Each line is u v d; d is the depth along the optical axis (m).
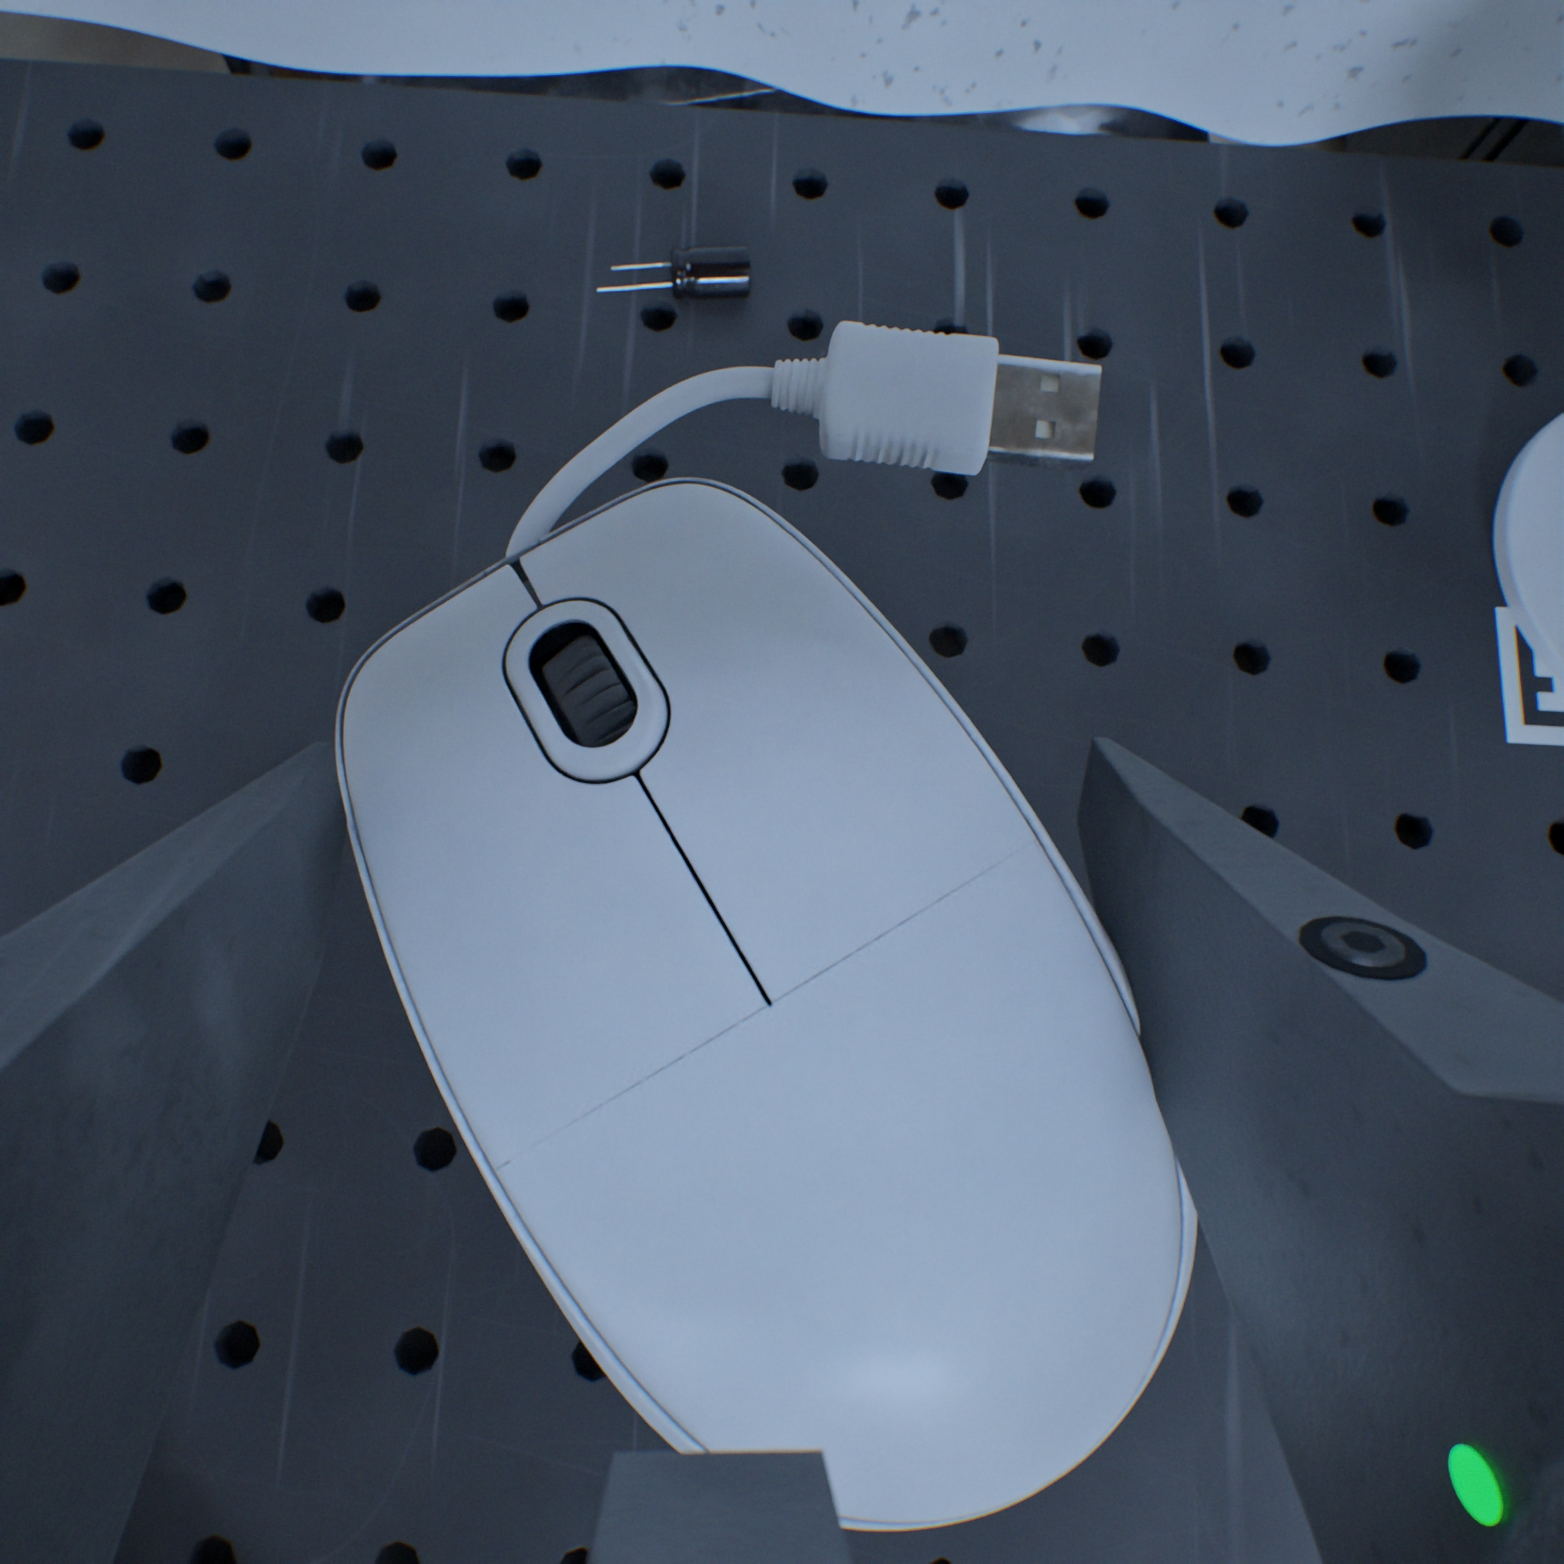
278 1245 0.359
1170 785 0.115
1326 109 0.437
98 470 0.406
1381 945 0.088
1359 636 0.413
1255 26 0.410
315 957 0.119
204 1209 0.102
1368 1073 0.083
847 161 0.443
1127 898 0.116
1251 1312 0.100
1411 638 0.414
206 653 0.395
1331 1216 0.088
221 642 0.396
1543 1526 0.070
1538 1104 0.068
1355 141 1.280
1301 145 1.397
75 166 0.429
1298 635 0.413
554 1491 0.349
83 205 0.426
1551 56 0.432
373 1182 0.364
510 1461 0.350
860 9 0.407
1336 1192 0.087
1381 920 0.093
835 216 0.438
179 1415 0.348
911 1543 0.350
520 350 0.422
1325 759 0.404
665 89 0.827
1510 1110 0.070
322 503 0.407
